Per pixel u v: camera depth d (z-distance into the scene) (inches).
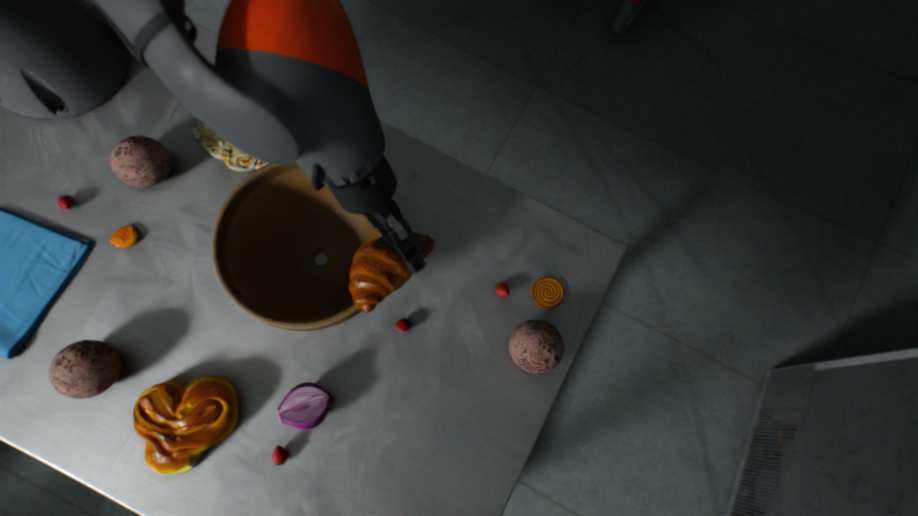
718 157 82.49
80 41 41.81
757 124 84.05
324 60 21.87
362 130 24.74
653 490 70.39
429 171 44.20
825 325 76.57
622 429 72.09
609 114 83.77
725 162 82.32
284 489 37.88
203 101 21.30
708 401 73.41
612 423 72.23
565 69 85.50
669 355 74.75
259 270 39.76
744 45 87.44
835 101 85.36
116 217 42.33
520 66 85.38
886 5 89.74
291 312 38.16
